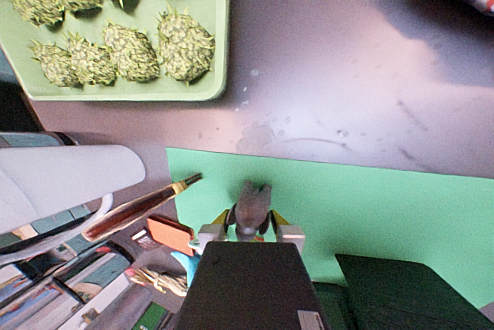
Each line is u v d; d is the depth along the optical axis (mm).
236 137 133
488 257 101
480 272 106
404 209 107
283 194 137
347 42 84
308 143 114
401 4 72
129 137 184
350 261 131
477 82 74
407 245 116
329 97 97
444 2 68
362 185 110
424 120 86
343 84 92
